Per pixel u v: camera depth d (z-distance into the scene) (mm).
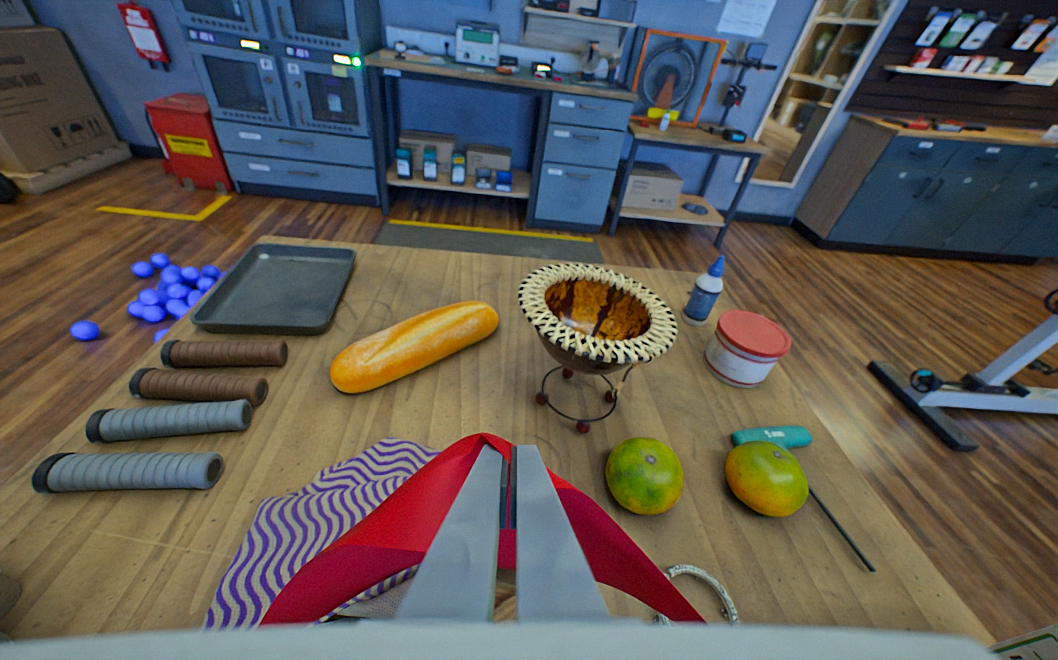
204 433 454
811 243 3344
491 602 81
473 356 599
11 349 1579
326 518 385
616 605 374
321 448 457
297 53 2292
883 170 2878
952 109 3069
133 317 1775
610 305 514
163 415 430
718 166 3248
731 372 607
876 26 2733
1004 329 2625
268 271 693
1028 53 2890
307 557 363
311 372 538
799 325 2382
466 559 83
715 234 3250
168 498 398
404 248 809
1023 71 2954
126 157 2939
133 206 2471
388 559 273
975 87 2992
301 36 2232
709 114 3009
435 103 2881
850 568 429
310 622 297
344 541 148
